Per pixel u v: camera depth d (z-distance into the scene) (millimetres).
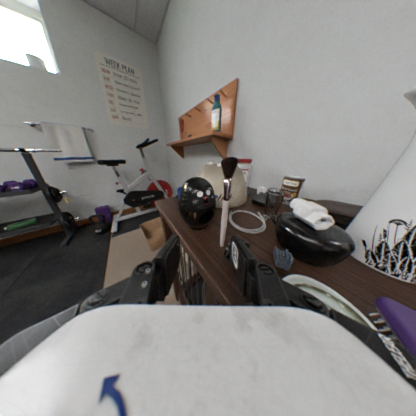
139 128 1519
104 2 945
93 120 1207
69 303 633
